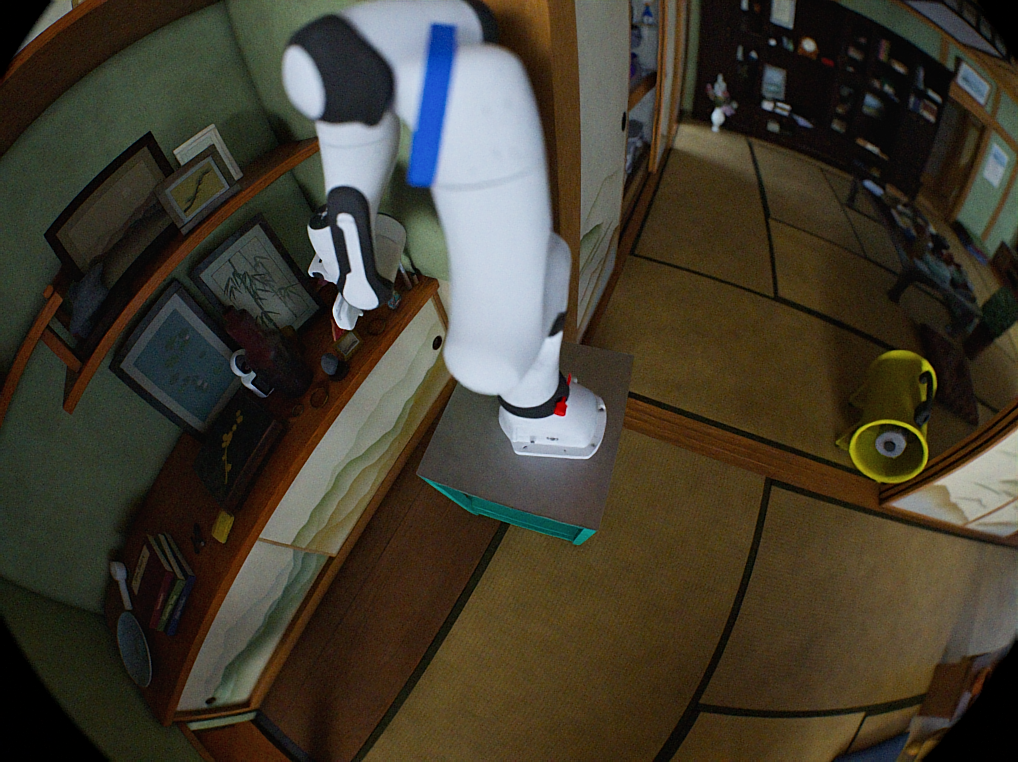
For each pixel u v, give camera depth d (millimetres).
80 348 305
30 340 170
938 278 1003
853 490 859
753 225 1870
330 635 815
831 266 1587
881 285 1447
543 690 694
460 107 203
